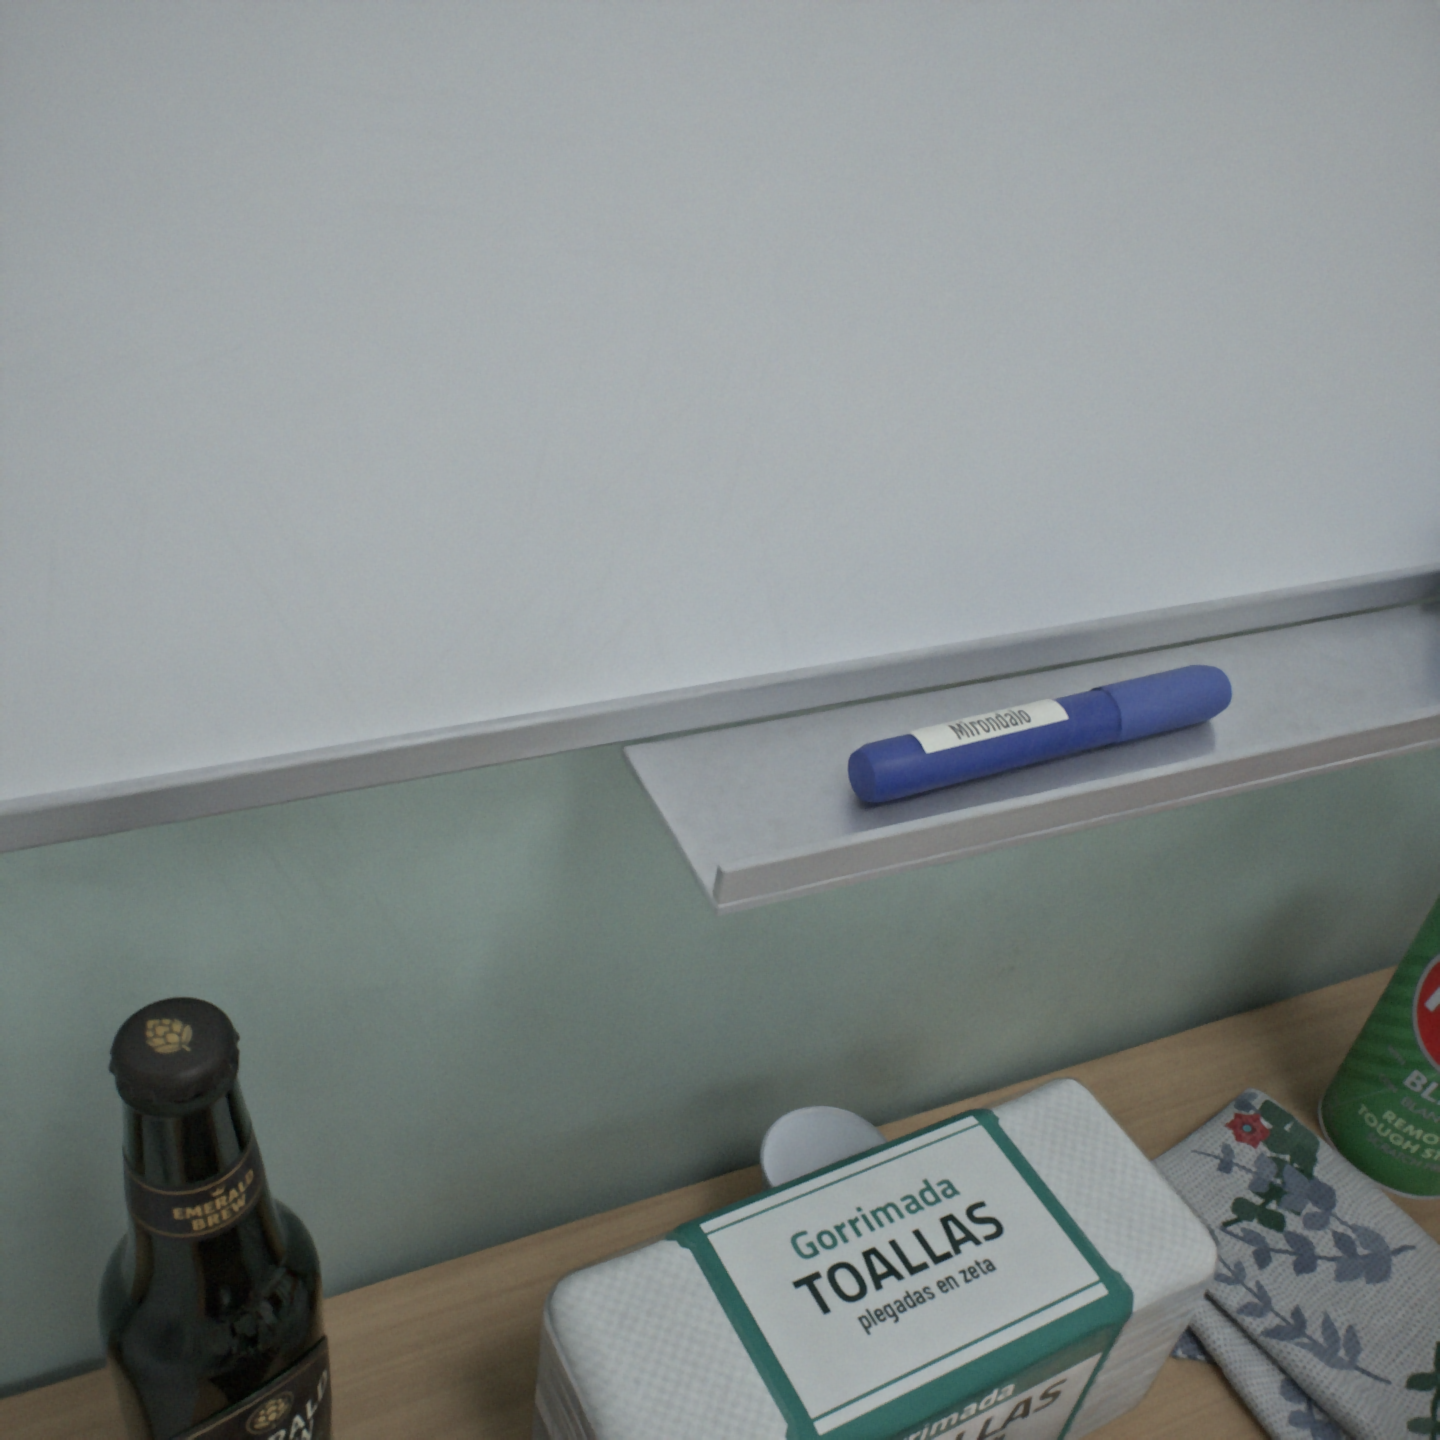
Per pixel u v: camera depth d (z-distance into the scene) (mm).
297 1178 507
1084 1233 478
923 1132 504
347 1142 506
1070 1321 455
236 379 311
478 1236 574
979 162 354
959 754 409
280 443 324
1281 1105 671
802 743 428
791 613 419
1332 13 371
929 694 455
